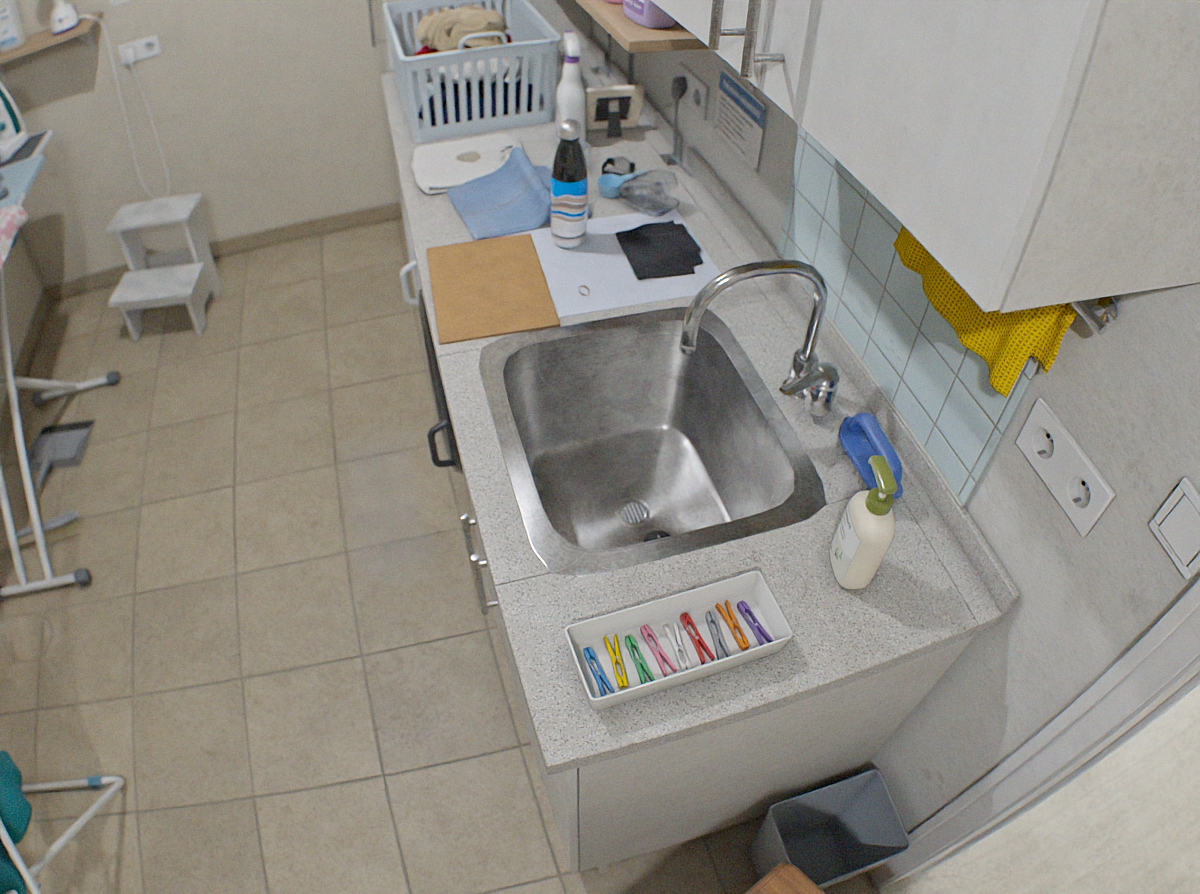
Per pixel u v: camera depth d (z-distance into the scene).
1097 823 1.600
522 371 1.372
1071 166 0.449
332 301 2.843
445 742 1.768
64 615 1.891
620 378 1.464
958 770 1.193
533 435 1.468
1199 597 0.663
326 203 3.061
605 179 1.692
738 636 0.991
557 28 2.250
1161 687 0.732
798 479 1.170
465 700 1.845
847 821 1.559
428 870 1.552
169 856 1.489
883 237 1.141
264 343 2.681
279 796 1.635
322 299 2.851
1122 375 0.751
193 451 2.330
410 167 1.765
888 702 1.208
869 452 1.165
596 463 1.492
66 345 2.667
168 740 1.691
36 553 2.020
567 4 2.197
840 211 1.240
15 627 1.840
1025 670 0.998
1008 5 0.419
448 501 2.248
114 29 2.186
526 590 1.031
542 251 1.535
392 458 2.346
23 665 1.765
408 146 1.840
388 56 2.151
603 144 1.857
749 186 1.553
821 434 1.235
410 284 2.918
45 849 1.430
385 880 1.527
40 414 2.413
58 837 1.460
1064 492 0.870
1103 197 0.480
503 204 1.639
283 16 2.421
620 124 1.870
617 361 1.435
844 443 1.177
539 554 1.067
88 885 1.395
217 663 1.853
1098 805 1.633
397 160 1.791
